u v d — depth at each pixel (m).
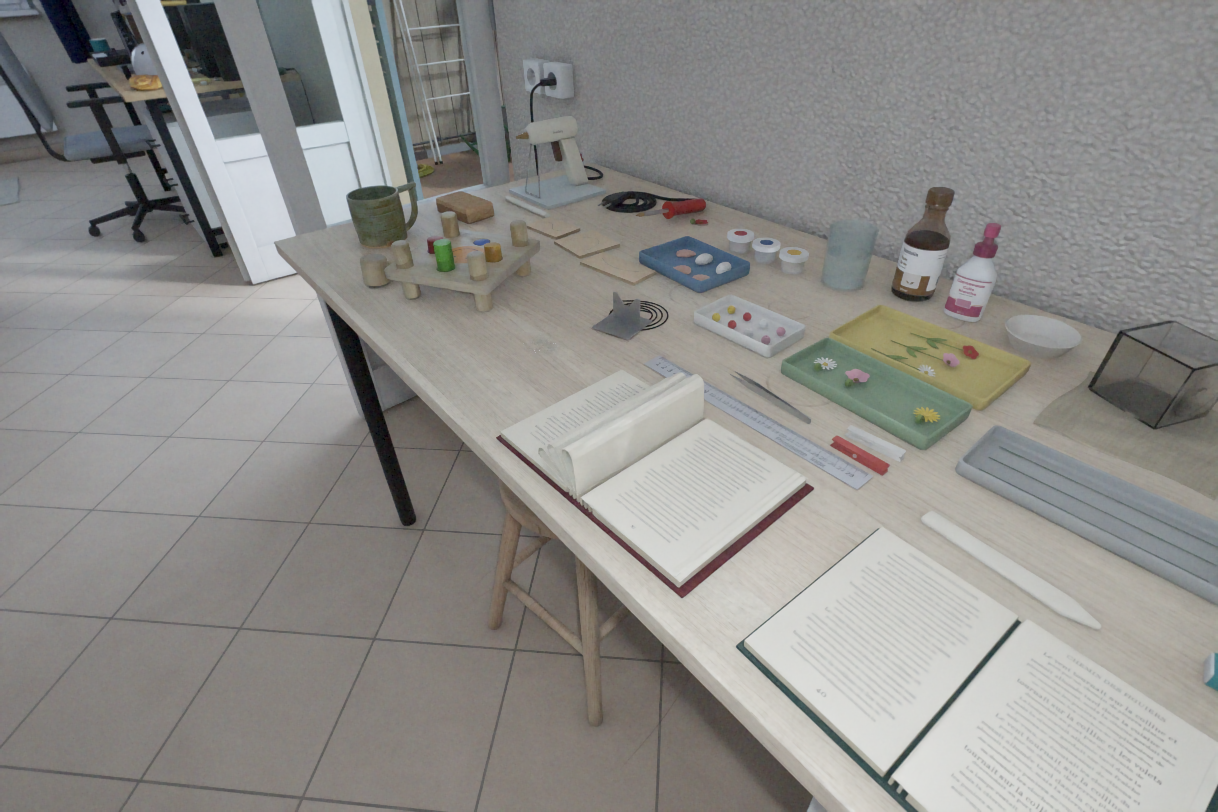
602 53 1.334
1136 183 0.728
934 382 0.698
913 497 0.571
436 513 1.594
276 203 2.640
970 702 0.404
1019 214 0.836
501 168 1.849
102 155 2.985
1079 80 0.731
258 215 2.621
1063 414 0.660
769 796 1.045
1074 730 0.388
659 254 1.027
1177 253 0.725
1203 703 0.412
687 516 0.541
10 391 2.104
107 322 2.492
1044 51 0.746
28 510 1.641
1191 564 0.499
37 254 3.100
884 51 0.887
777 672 0.428
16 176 4.268
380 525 1.566
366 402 1.322
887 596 0.473
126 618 1.362
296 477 1.719
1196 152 0.678
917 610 0.463
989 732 0.388
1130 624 0.460
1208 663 0.427
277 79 1.372
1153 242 0.738
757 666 0.439
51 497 1.679
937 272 0.850
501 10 1.551
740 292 0.916
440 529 1.550
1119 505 0.552
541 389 0.727
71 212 3.615
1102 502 0.556
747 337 0.777
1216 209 0.684
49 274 2.895
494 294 0.932
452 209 1.191
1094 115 0.733
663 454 0.608
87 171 4.325
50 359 2.269
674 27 1.158
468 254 0.842
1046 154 0.786
